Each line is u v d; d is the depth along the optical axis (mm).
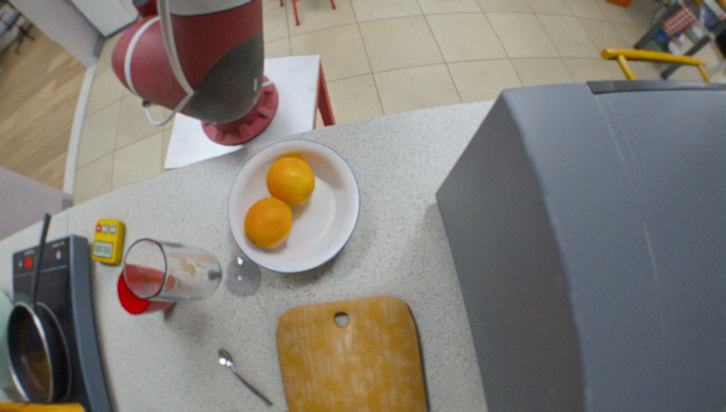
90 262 430
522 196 190
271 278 424
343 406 372
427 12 1604
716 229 156
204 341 405
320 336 392
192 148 672
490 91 1482
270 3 1651
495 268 264
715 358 134
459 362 396
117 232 423
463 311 410
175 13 225
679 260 153
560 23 1607
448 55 1530
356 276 423
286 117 680
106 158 1460
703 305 144
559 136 171
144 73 301
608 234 158
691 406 127
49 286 362
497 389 308
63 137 1518
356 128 467
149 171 1430
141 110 1516
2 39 1771
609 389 138
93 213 449
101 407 342
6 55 1934
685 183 164
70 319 351
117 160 1453
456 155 455
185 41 251
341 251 430
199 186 453
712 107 181
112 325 408
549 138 171
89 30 1500
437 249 428
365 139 463
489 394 341
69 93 1604
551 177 166
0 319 336
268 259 391
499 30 1576
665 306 147
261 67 335
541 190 167
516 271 222
